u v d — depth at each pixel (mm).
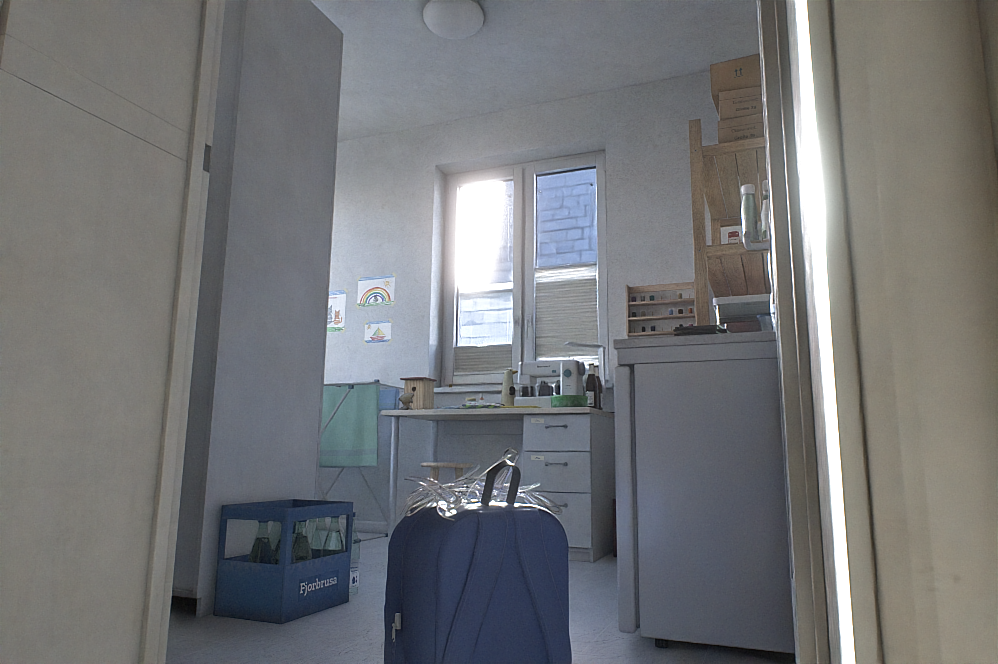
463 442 4261
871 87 465
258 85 2492
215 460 2205
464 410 3619
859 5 477
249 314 2385
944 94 449
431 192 4658
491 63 4007
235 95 2403
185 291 1139
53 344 938
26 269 909
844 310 463
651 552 1854
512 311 4451
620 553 1884
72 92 984
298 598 2115
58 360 943
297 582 2115
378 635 1929
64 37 977
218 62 1254
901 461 422
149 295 1087
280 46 2619
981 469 408
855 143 465
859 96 468
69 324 961
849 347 458
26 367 902
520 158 4567
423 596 1161
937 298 432
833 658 642
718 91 2695
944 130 446
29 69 928
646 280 3989
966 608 401
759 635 1722
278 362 2511
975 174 434
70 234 969
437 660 1131
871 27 473
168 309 1120
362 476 4428
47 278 935
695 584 1798
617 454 1933
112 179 1037
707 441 1846
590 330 4252
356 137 4966
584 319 4276
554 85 4237
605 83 4208
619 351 1979
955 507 411
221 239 2331
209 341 2275
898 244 446
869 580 432
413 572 1195
